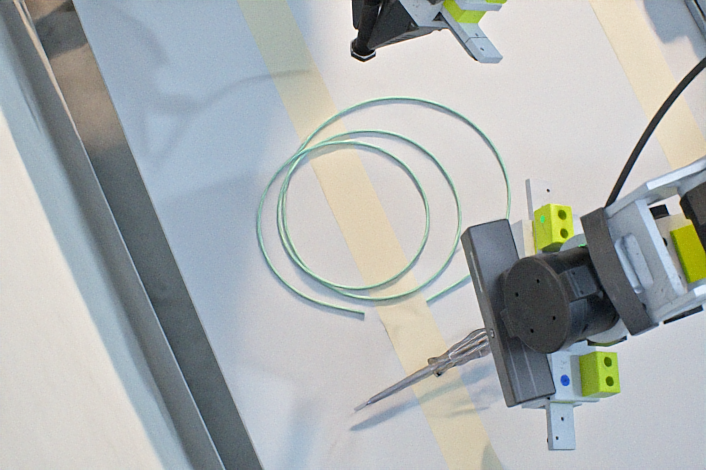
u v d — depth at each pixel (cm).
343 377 109.2
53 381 53.6
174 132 114.2
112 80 115.3
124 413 77.7
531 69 116.4
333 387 109.0
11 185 70.8
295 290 110.7
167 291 193.8
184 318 192.9
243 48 116.3
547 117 115.3
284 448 107.6
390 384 109.1
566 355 94.8
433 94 115.6
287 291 110.9
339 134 114.1
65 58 202.7
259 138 114.2
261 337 109.9
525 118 115.2
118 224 196.2
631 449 108.1
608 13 117.9
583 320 81.7
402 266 111.6
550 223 95.3
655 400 109.2
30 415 44.1
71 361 63.0
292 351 109.7
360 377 109.2
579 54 116.8
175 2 117.3
